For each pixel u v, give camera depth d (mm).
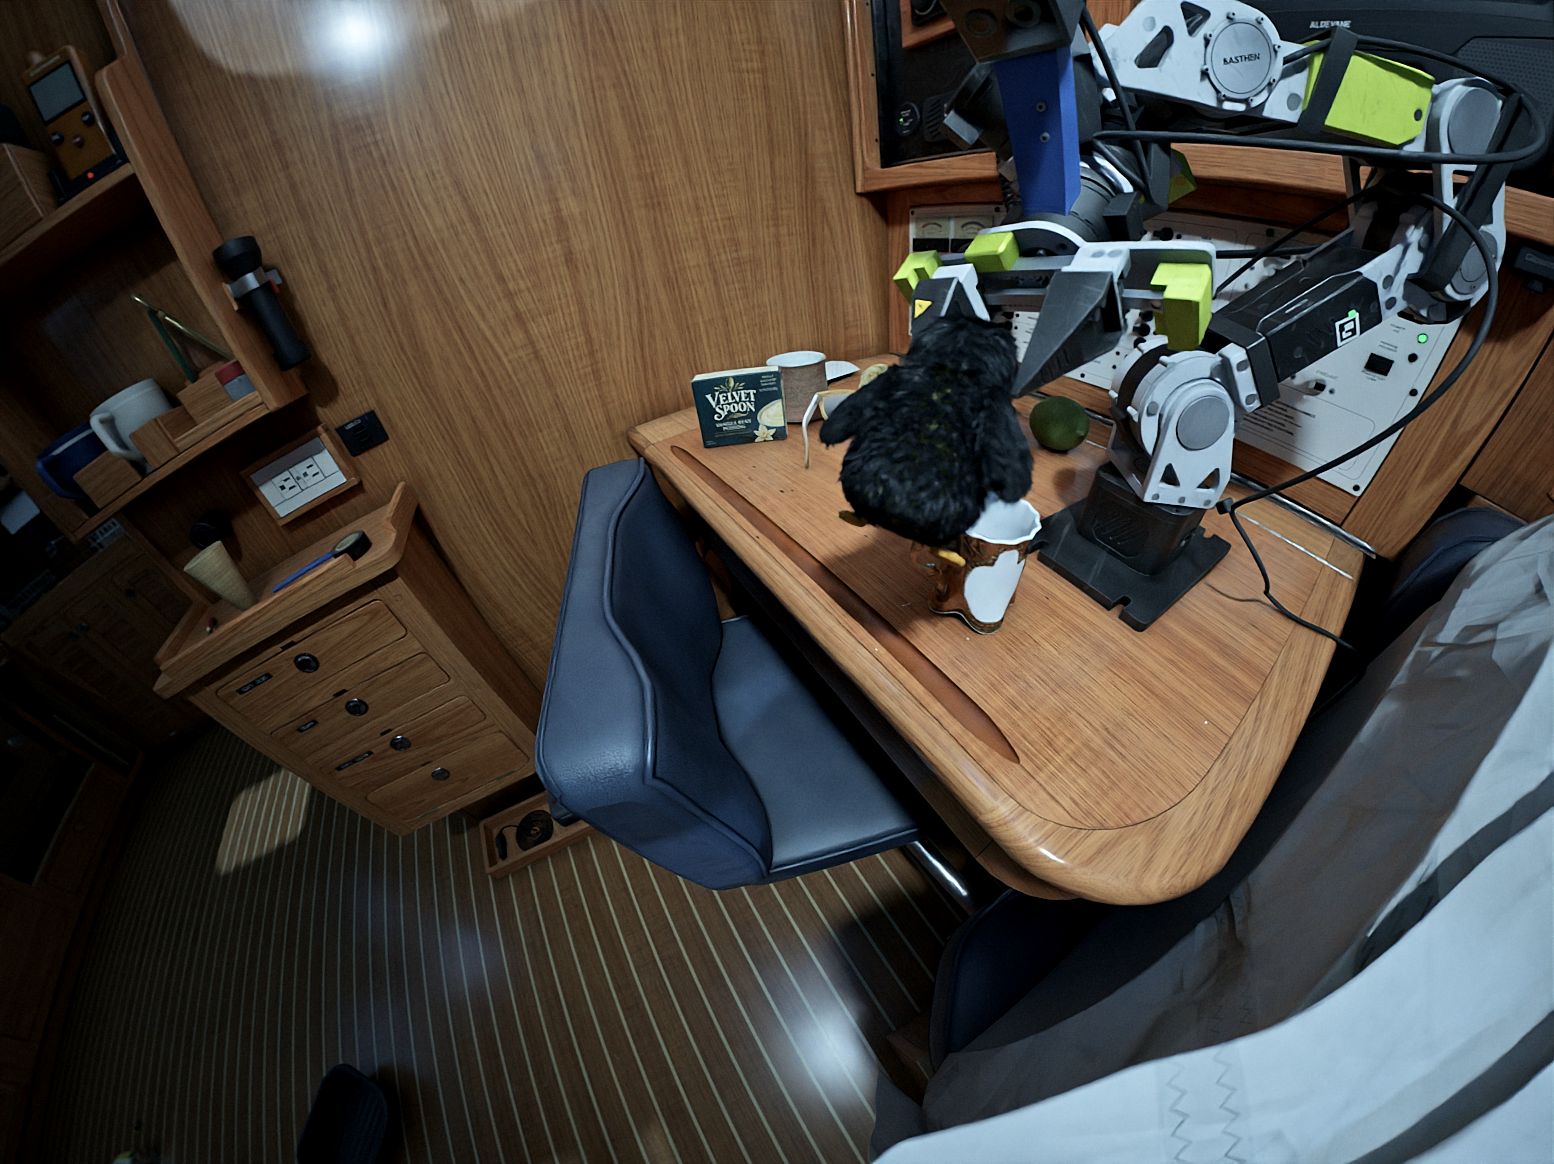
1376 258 110
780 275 620
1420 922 56
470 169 364
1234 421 204
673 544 559
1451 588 131
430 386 493
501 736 686
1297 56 69
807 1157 512
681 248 535
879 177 533
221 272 265
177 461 304
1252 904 140
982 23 93
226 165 230
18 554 901
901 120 480
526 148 376
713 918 837
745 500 453
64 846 772
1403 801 93
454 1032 687
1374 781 117
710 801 309
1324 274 137
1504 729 62
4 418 177
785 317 669
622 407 644
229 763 1299
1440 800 76
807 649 417
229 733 1427
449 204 377
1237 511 330
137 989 654
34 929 552
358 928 849
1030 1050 191
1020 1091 163
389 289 401
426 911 882
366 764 577
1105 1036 154
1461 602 119
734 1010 705
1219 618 253
